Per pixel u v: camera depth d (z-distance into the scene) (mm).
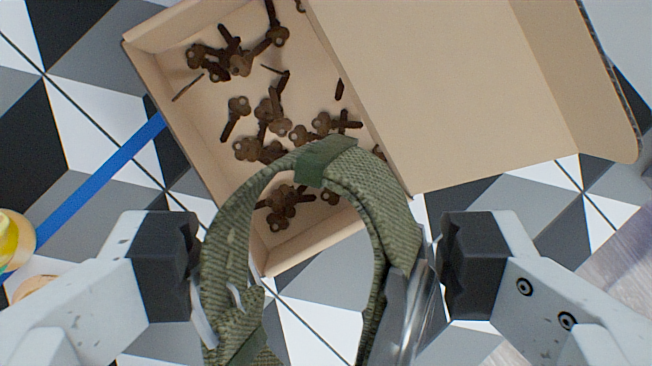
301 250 445
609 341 72
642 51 491
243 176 509
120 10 484
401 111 396
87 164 497
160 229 96
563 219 554
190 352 528
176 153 504
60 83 486
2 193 491
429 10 337
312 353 541
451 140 376
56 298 79
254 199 109
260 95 497
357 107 489
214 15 465
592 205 556
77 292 80
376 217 87
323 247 440
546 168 546
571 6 230
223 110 499
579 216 556
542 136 325
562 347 84
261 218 516
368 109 420
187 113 498
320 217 517
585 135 290
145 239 93
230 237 109
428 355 555
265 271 444
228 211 95
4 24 475
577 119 290
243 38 489
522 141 336
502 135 345
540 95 313
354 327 543
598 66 234
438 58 350
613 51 526
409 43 360
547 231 554
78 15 481
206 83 494
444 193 537
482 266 91
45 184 495
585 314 78
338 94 497
